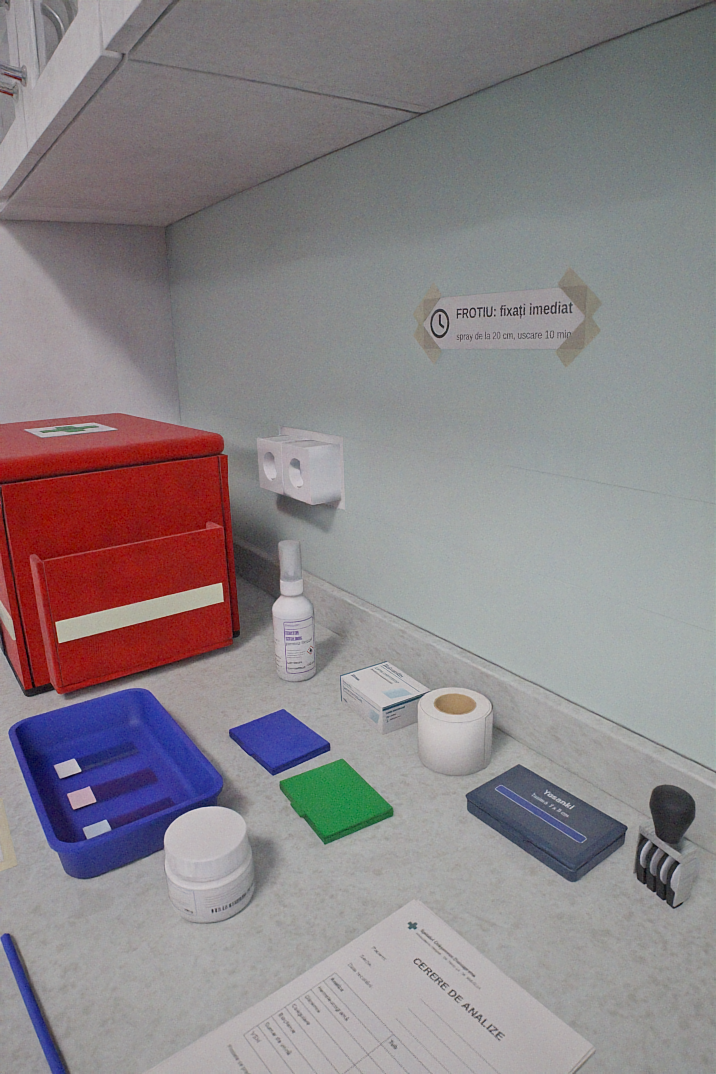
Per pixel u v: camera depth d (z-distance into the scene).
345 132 0.704
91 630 0.766
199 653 0.855
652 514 0.526
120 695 0.707
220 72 0.530
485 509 0.678
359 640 0.886
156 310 1.256
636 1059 0.362
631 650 0.564
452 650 0.740
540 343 0.584
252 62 0.513
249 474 1.110
